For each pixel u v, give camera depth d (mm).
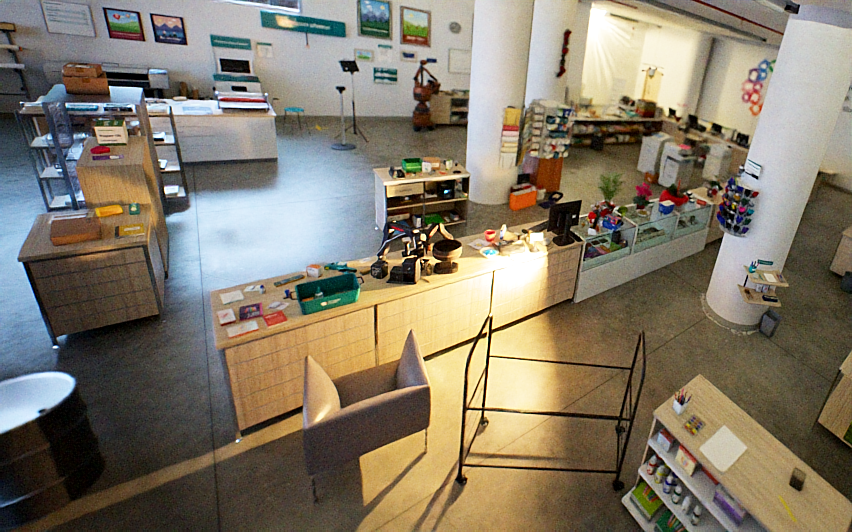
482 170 6955
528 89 8879
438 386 3684
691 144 13012
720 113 16535
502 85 6520
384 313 3378
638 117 13309
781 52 4574
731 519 2536
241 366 2769
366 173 7276
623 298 5500
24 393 2322
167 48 7245
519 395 3778
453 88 11125
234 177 6203
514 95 6716
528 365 4119
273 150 6832
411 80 10296
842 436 3957
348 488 2813
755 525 2550
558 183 8248
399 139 9180
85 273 3235
